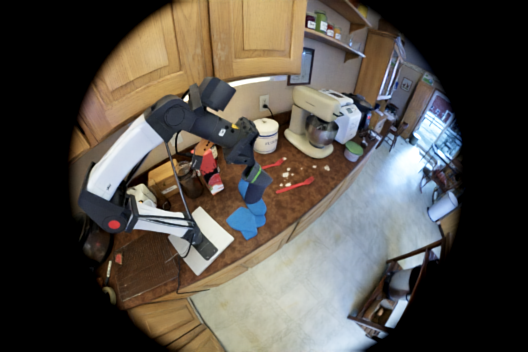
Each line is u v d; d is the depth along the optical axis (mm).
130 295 269
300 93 689
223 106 245
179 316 535
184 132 656
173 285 358
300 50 371
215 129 257
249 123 294
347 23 591
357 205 1613
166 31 146
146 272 362
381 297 732
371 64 958
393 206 1559
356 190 1769
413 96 2112
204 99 209
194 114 201
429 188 1752
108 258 338
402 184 1835
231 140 287
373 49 817
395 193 1712
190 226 356
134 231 472
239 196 644
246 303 934
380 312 601
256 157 809
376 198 1669
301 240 1365
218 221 562
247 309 892
